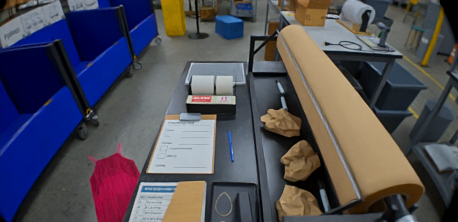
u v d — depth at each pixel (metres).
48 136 1.527
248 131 0.870
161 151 0.784
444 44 3.756
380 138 0.406
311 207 0.542
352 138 0.434
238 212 0.591
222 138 0.839
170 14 4.206
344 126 0.466
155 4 7.241
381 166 0.360
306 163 0.668
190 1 5.903
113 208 1.475
